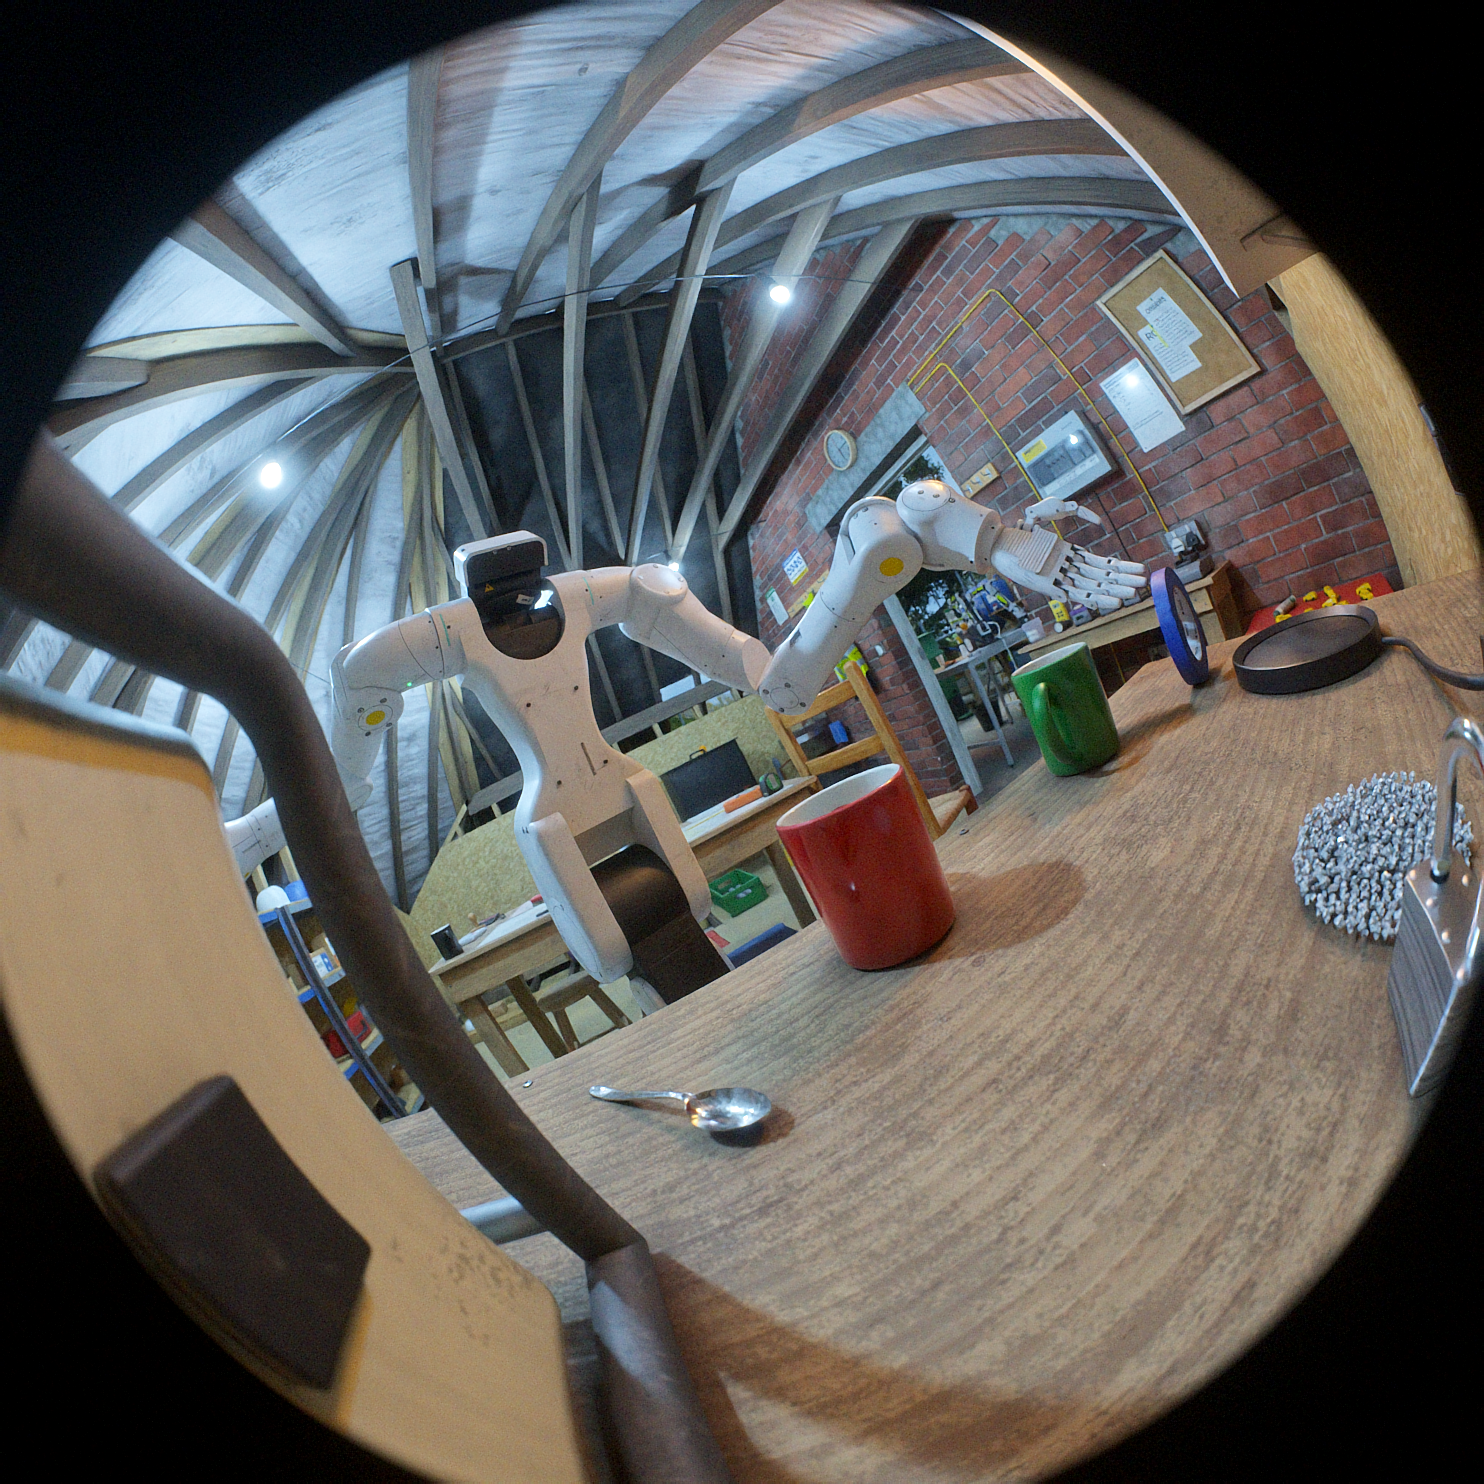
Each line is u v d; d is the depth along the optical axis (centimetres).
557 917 67.9
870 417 217.5
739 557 409.6
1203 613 96.4
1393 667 10.0
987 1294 5.9
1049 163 33.9
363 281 65.7
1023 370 130.2
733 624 454.0
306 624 206.5
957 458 187.6
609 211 86.5
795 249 108.8
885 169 57.8
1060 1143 9.6
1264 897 11.3
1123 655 160.3
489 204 56.9
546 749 62.7
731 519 343.2
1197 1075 8.0
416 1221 5.9
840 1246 9.8
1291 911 9.5
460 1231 6.9
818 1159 14.2
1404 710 7.8
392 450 212.6
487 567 58.8
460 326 168.3
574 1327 8.0
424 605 294.1
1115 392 103.0
